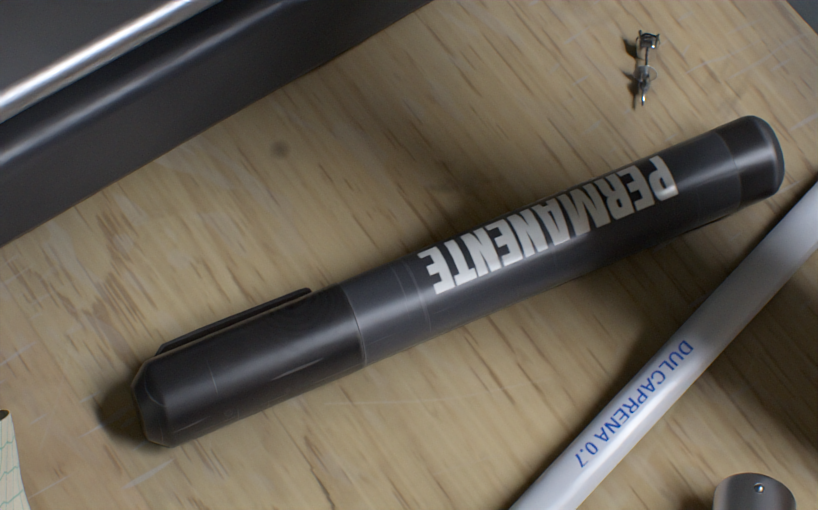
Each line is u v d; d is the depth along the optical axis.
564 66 0.490
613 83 0.488
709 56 0.491
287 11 0.463
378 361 0.454
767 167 0.461
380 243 0.468
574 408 0.448
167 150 0.471
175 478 0.441
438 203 0.472
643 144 0.480
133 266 0.465
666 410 0.443
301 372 0.438
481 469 0.442
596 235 0.452
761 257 0.456
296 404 0.449
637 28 0.495
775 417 0.447
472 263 0.446
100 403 0.449
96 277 0.464
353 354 0.441
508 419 0.447
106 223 0.470
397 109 0.484
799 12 1.581
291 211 0.472
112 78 0.451
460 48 0.492
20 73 0.439
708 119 0.483
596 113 0.484
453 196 0.473
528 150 0.479
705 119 0.483
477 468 0.442
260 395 0.437
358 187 0.474
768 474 0.441
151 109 0.458
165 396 0.431
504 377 0.452
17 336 0.457
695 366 0.445
